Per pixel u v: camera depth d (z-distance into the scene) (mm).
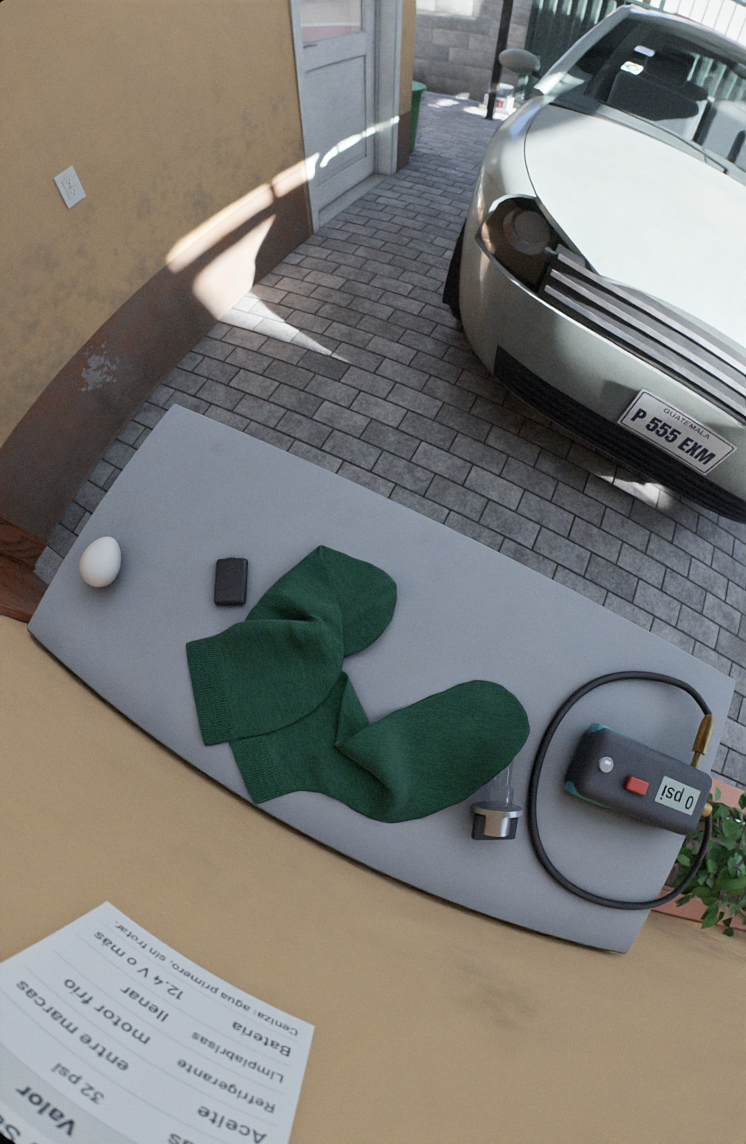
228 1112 61
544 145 804
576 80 1089
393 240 1904
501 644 399
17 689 271
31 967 76
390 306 1732
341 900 263
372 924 244
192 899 178
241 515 435
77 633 394
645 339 826
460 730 372
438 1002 171
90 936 109
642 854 333
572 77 1107
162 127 853
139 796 256
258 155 1272
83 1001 77
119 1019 79
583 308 860
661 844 335
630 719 376
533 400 1197
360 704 376
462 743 369
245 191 1357
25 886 111
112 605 404
